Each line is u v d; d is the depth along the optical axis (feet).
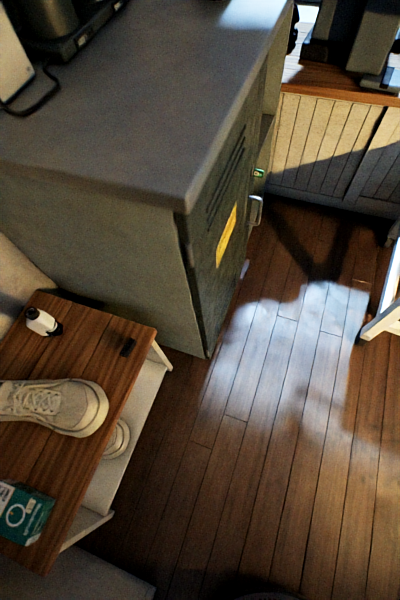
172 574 2.820
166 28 1.751
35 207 1.661
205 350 3.176
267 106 3.377
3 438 2.152
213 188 1.569
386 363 3.573
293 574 2.767
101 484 2.935
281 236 4.498
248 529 2.939
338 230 4.488
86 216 1.557
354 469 3.110
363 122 3.363
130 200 1.265
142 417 3.193
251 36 1.651
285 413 3.395
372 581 2.709
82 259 2.098
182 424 3.408
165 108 1.400
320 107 3.368
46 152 1.308
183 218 1.303
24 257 2.503
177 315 2.460
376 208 4.210
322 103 3.325
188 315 2.368
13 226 2.002
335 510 2.964
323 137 3.657
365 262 4.213
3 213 1.875
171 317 2.561
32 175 1.349
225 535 2.928
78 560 2.724
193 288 1.905
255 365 3.659
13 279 2.459
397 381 3.473
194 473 3.183
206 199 1.504
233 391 3.537
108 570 2.750
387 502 2.967
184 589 2.766
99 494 2.898
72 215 1.598
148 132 1.327
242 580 2.771
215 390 3.556
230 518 2.987
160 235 1.475
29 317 2.150
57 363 2.381
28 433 2.158
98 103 1.451
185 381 3.624
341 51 3.122
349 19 2.930
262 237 4.512
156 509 3.058
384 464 3.113
